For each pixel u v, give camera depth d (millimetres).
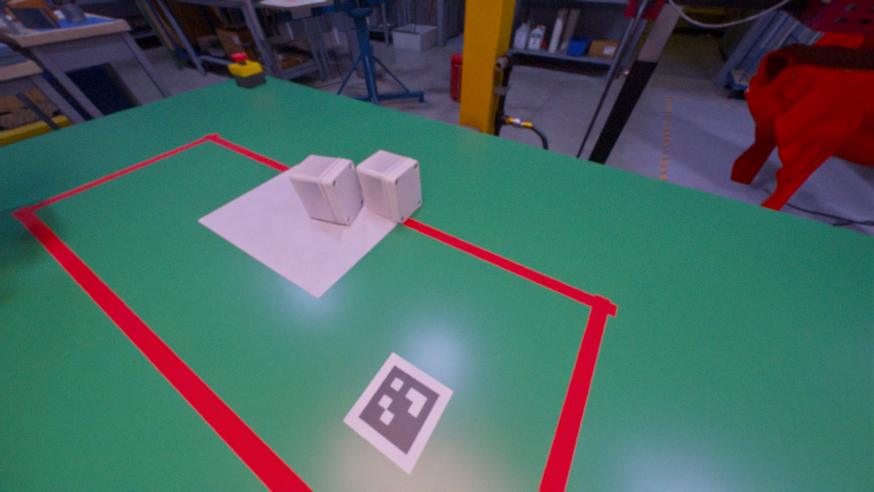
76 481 232
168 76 3631
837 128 872
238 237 424
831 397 273
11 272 381
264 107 763
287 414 265
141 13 4688
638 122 2663
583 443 249
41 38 1407
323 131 665
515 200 484
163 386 282
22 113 2613
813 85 838
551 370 291
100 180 528
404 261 392
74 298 352
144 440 251
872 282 366
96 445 249
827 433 253
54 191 506
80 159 581
